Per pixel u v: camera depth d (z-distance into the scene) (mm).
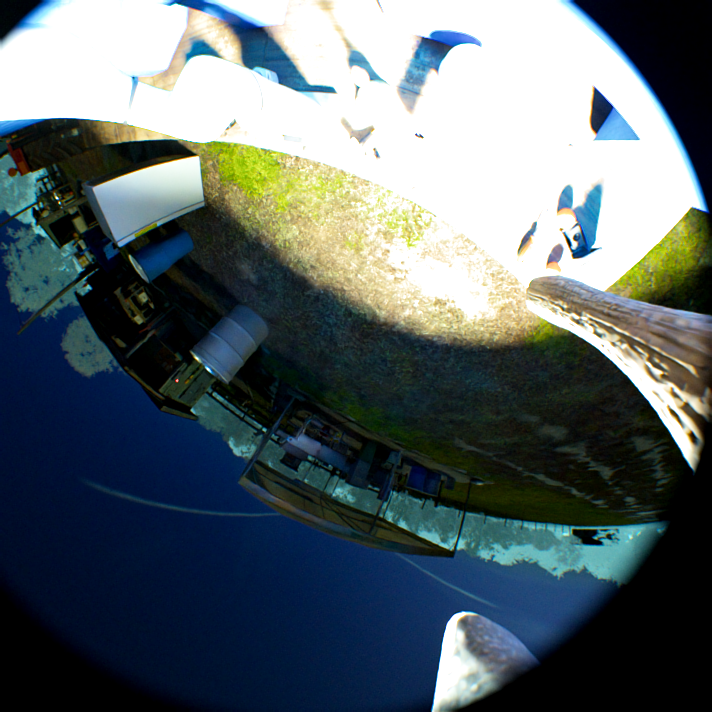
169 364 5533
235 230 1467
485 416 1415
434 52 107
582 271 178
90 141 633
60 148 681
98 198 615
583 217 129
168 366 5484
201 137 168
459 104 161
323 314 1664
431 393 1643
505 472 2053
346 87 225
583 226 137
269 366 3449
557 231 186
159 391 5012
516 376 962
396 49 130
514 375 966
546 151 118
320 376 2626
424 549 2138
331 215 1008
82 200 2616
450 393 1502
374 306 1322
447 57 87
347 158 347
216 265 1944
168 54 183
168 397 5524
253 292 1982
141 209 916
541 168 144
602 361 421
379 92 189
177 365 5626
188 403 7157
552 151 110
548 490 1672
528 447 1310
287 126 242
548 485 1570
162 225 2005
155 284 4194
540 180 159
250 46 185
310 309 1708
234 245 1614
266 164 933
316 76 223
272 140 379
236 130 385
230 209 1316
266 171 960
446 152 239
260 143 396
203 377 7433
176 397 6150
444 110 160
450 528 9214
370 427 3209
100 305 3815
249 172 1013
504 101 110
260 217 1255
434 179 290
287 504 2612
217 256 1863
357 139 305
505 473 2050
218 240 1669
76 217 2766
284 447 3796
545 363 751
